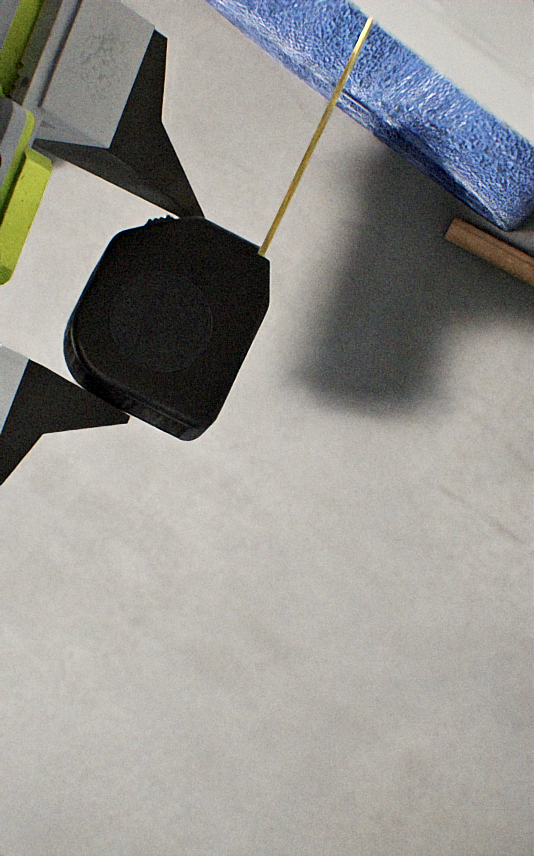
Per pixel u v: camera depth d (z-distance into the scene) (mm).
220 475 800
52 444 801
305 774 789
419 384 804
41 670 793
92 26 612
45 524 798
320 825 787
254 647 794
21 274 807
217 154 812
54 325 805
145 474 800
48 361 804
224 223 809
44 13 608
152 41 632
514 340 805
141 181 650
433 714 791
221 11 814
